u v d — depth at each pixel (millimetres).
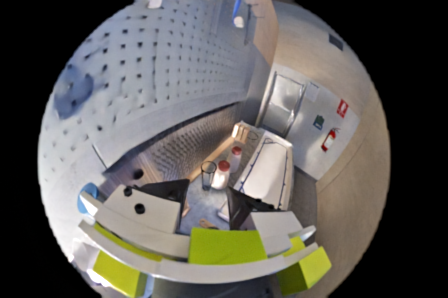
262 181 444
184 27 121
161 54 147
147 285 110
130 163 178
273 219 58
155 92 206
